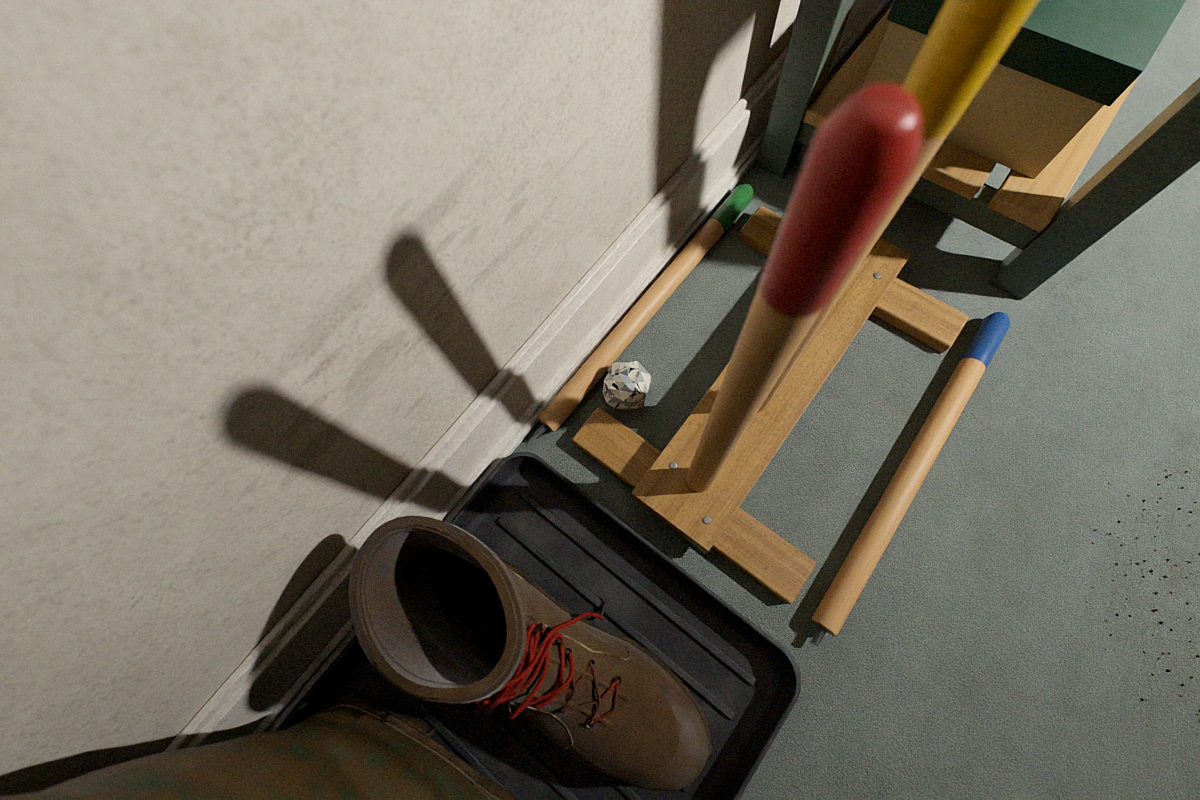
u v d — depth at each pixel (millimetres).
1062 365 554
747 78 569
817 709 460
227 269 227
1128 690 449
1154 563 482
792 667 446
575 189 416
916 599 485
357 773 343
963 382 529
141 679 331
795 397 513
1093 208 466
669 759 384
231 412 271
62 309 187
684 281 621
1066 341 562
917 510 513
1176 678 450
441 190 302
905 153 119
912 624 478
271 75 199
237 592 360
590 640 401
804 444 543
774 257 167
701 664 475
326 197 246
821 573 499
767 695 462
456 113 279
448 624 431
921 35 484
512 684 322
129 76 167
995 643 468
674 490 490
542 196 386
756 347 211
